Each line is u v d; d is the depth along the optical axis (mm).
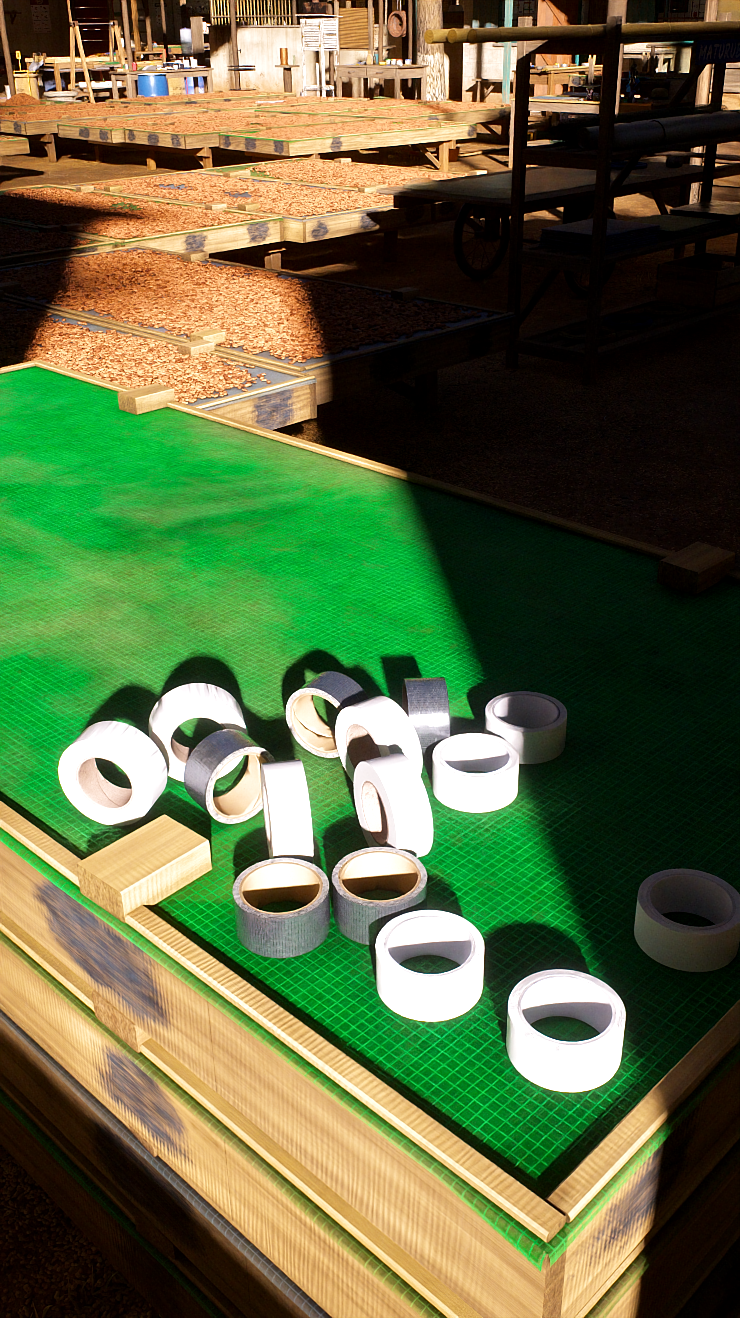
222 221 7229
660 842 1340
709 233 5976
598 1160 954
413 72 18954
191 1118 1251
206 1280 1431
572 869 1299
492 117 15371
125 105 15974
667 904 1226
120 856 1259
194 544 2104
